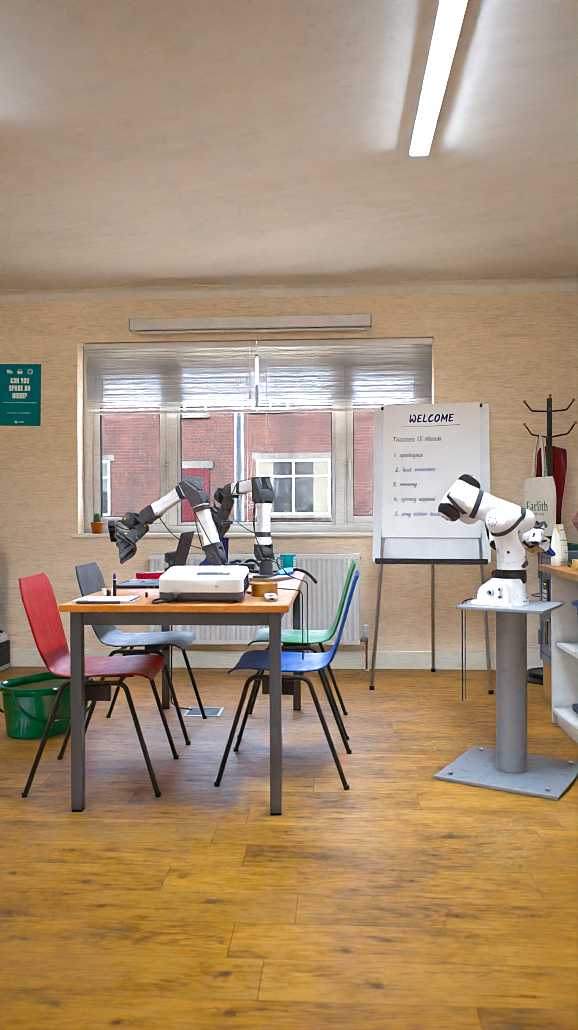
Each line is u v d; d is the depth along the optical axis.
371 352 5.624
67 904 2.212
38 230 4.390
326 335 5.497
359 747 3.664
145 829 2.732
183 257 4.870
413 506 5.019
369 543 5.486
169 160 3.522
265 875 2.382
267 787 3.140
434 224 4.328
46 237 4.503
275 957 1.945
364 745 3.695
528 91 2.956
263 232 4.439
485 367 5.435
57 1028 1.682
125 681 5.112
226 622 2.865
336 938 2.030
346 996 1.787
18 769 3.375
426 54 2.713
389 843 2.607
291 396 5.544
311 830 2.716
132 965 1.914
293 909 2.179
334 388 5.528
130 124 3.193
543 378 5.412
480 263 5.017
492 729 3.953
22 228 4.358
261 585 3.081
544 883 2.323
